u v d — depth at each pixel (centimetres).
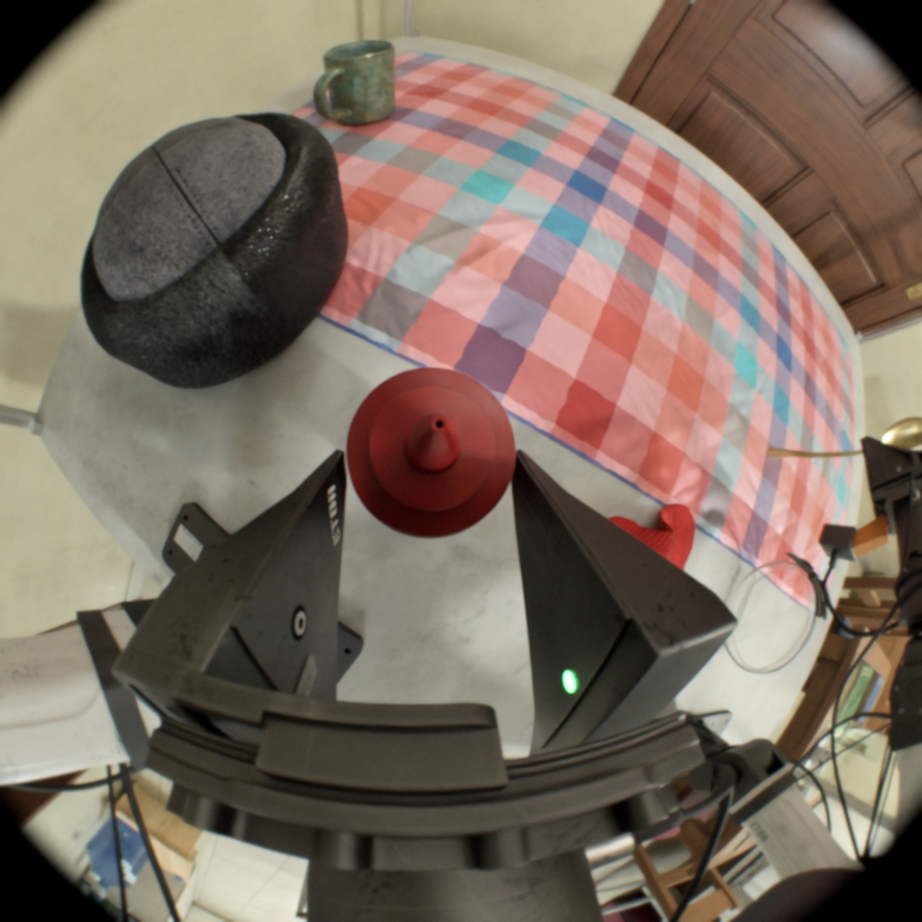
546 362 27.7
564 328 28.3
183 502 22.8
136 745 5.3
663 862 88.7
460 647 24.8
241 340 19.6
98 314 12.3
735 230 35.1
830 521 33.1
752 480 30.2
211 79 21.6
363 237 26.7
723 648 28.2
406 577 24.9
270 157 13.7
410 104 29.5
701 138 40.4
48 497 33.7
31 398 24.7
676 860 89.8
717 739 21.1
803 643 16.8
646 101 39.3
